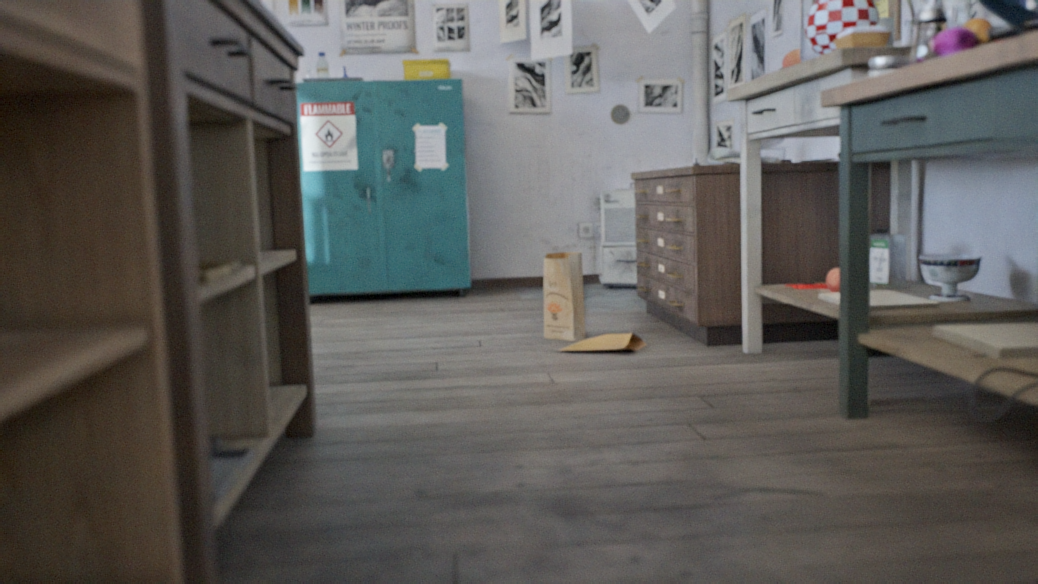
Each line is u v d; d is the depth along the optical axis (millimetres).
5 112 1007
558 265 3441
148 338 1042
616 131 5487
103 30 902
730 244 3200
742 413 2285
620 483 1774
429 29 5335
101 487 1057
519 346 3396
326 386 2790
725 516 1578
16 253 1023
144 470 1059
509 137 5437
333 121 4835
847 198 2136
